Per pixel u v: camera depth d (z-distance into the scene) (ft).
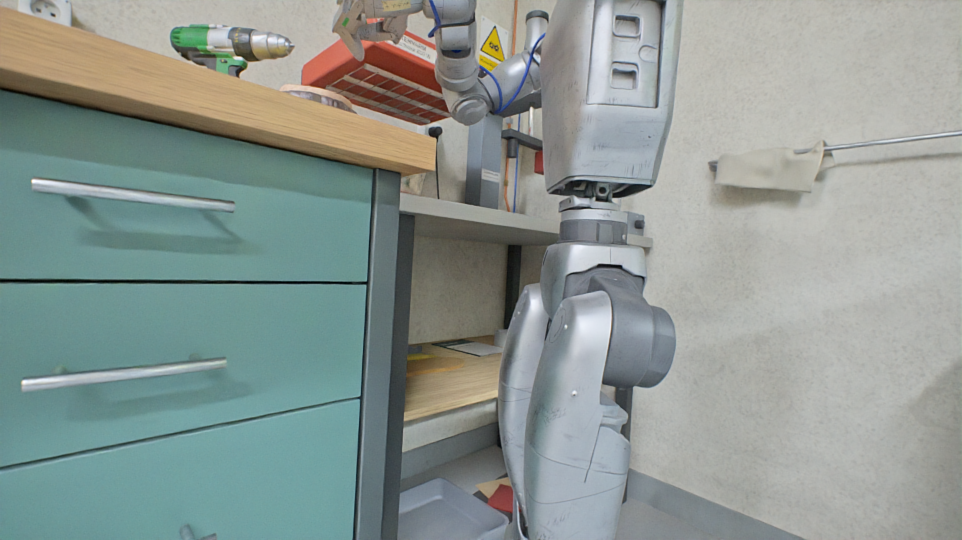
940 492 2.988
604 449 1.350
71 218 1.228
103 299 1.283
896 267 3.187
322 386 1.772
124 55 1.164
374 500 1.960
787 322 3.651
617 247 1.674
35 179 1.077
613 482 1.369
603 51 1.559
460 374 3.454
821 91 3.544
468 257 5.237
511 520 4.017
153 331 1.371
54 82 1.084
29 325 1.179
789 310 3.644
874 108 3.307
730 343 3.953
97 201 1.265
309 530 1.759
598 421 1.341
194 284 1.445
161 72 1.221
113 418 1.311
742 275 3.904
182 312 1.423
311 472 1.754
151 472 1.383
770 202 3.771
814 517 3.474
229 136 1.515
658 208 4.478
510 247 5.586
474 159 4.944
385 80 3.239
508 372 2.136
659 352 1.377
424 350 4.280
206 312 1.471
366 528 1.937
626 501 4.470
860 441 3.293
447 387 3.082
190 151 1.420
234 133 1.472
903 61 3.201
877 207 3.274
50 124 1.191
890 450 3.174
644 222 4.248
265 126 1.419
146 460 1.372
